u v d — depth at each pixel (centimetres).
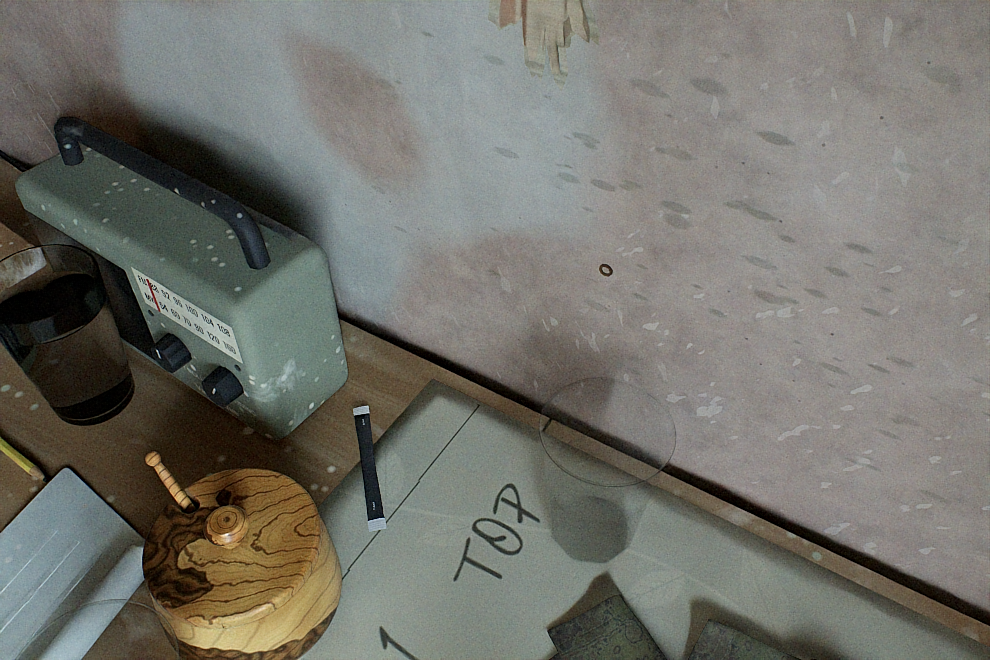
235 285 53.7
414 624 53.0
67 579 54.8
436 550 56.6
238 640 46.3
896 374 47.3
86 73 73.1
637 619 52.0
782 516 60.0
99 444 62.8
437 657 51.5
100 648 51.9
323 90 58.2
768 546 56.9
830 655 51.6
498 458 61.9
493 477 60.7
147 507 59.0
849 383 49.5
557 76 47.1
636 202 49.6
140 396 66.1
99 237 58.1
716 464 60.4
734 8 39.5
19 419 64.4
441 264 63.1
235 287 53.5
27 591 54.2
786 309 48.6
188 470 61.2
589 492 59.9
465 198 57.3
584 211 52.2
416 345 71.7
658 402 59.6
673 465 63.1
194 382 63.7
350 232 66.8
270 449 62.5
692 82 43.0
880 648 51.9
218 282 53.9
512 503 59.2
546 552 56.5
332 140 61.0
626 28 43.1
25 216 82.0
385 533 57.5
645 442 63.2
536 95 48.7
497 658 51.5
